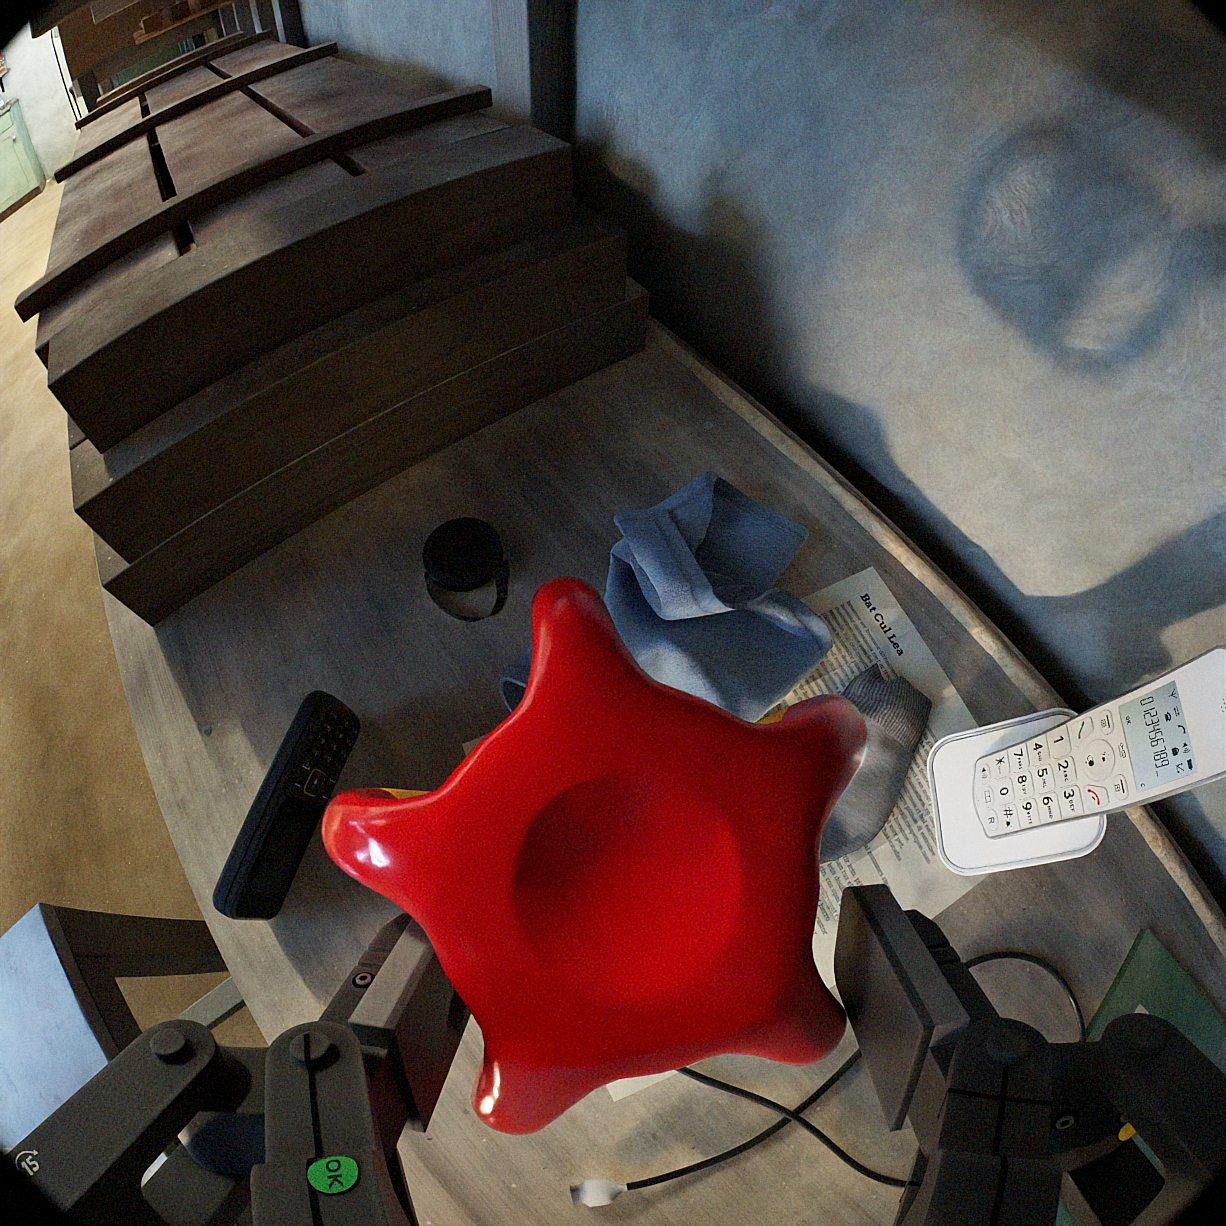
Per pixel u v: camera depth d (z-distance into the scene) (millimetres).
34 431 1280
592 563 392
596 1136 237
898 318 368
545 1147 233
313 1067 52
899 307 362
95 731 905
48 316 292
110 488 268
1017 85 206
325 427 348
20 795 823
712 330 536
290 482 360
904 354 381
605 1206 218
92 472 271
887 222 329
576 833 80
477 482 421
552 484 422
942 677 362
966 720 349
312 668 349
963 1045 53
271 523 373
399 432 393
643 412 459
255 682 343
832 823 315
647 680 87
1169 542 278
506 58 446
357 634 362
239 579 377
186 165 404
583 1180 225
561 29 415
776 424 460
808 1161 229
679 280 531
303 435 341
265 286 282
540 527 404
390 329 327
